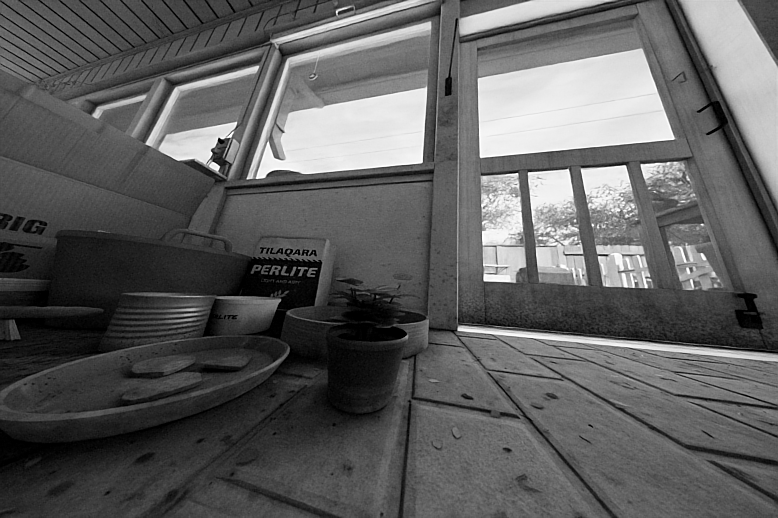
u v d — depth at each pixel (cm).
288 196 81.9
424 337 32.8
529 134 77.4
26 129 40.2
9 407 11.3
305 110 105.9
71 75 166.6
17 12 129.7
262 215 82.1
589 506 9.1
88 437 10.9
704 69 66.4
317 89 108.7
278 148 102.0
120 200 53.8
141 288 35.8
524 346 39.4
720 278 53.1
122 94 150.6
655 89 71.4
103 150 48.9
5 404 11.2
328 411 15.0
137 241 35.0
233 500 8.6
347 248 68.8
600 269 59.6
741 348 49.8
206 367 19.5
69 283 32.7
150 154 55.7
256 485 9.2
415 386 19.8
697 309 51.1
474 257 67.1
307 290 50.6
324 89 107.4
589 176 67.9
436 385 20.2
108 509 7.9
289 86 115.4
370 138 89.9
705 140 61.7
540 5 84.4
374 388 14.9
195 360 21.0
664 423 15.9
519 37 90.3
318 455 11.0
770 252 51.1
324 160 92.3
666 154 63.1
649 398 20.1
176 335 27.0
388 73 99.6
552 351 36.7
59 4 124.2
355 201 73.7
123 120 151.0
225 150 88.8
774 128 52.9
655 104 69.9
